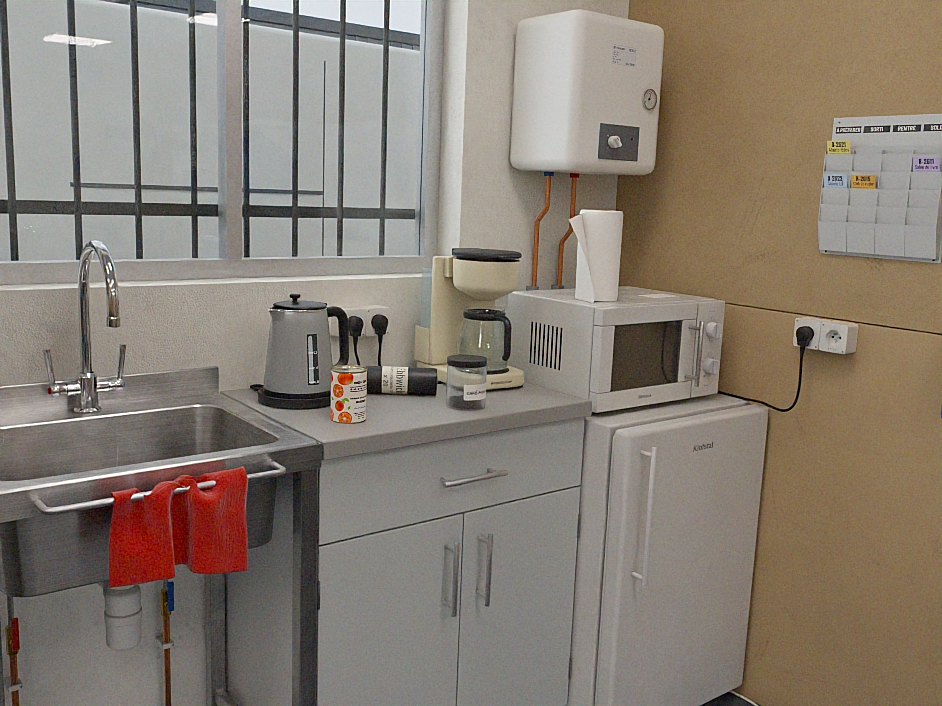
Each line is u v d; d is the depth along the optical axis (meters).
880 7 2.135
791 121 2.338
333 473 1.788
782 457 2.434
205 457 1.614
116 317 1.705
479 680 2.125
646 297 2.424
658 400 2.338
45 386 1.875
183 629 2.167
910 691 2.204
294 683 1.819
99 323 1.936
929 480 2.129
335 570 1.827
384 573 1.904
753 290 2.465
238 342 2.137
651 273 2.740
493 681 2.154
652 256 2.732
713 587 2.406
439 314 2.302
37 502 1.425
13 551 1.479
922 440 2.135
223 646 2.185
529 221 2.629
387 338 2.392
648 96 2.458
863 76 2.179
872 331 2.210
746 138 2.446
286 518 1.894
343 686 1.886
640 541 2.186
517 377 2.260
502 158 2.531
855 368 2.252
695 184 2.589
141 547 1.490
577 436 2.197
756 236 2.445
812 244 2.318
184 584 2.150
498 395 2.194
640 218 2.758
